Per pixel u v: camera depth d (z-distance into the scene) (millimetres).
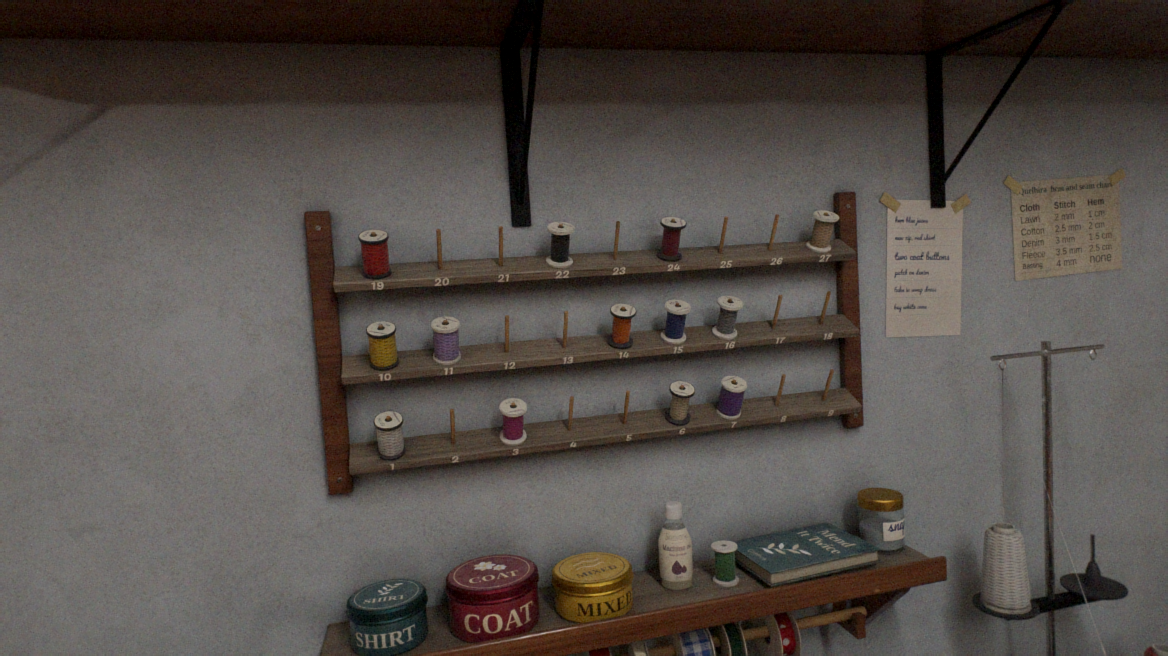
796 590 869
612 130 928
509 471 918
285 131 830
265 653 854
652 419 927
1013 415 1114
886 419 1056
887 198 1035
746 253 942
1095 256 1137
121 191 791
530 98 779
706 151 963
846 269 1008
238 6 709
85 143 780
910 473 1072
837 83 1007
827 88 1003
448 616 869
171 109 799
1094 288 1141
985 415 1101
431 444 859
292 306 842
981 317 1089
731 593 884
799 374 1016
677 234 894
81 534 799
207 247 816
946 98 1053
